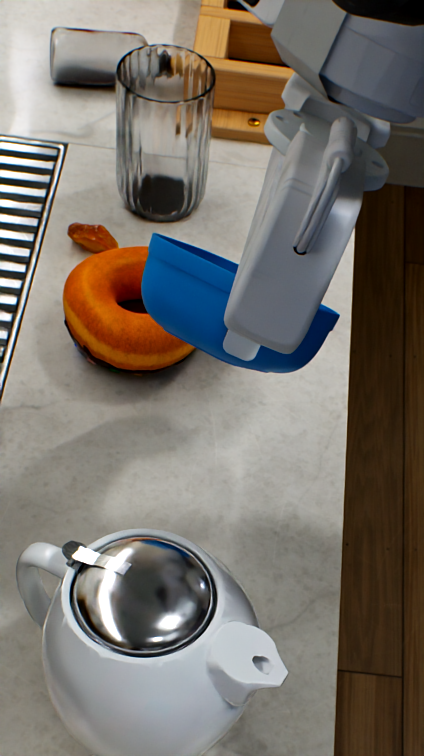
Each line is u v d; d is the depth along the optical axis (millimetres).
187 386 808
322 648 702
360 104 558
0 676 671
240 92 954
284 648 699
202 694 570
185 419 791
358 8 429
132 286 821
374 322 2180
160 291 671
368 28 529
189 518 746
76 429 777
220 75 944
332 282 880
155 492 755
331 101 561
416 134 2324
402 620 1819
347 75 540
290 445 788
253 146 961
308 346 692
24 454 762
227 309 551
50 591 706
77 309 787
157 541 590
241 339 640
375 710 1727
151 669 559
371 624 1810
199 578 580
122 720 568
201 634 575
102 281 797
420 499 1956
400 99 546
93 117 962
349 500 1941
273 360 677
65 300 797
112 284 805
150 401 797
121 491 753
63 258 867
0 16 1028
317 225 517
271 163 690
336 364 833
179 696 566
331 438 795
